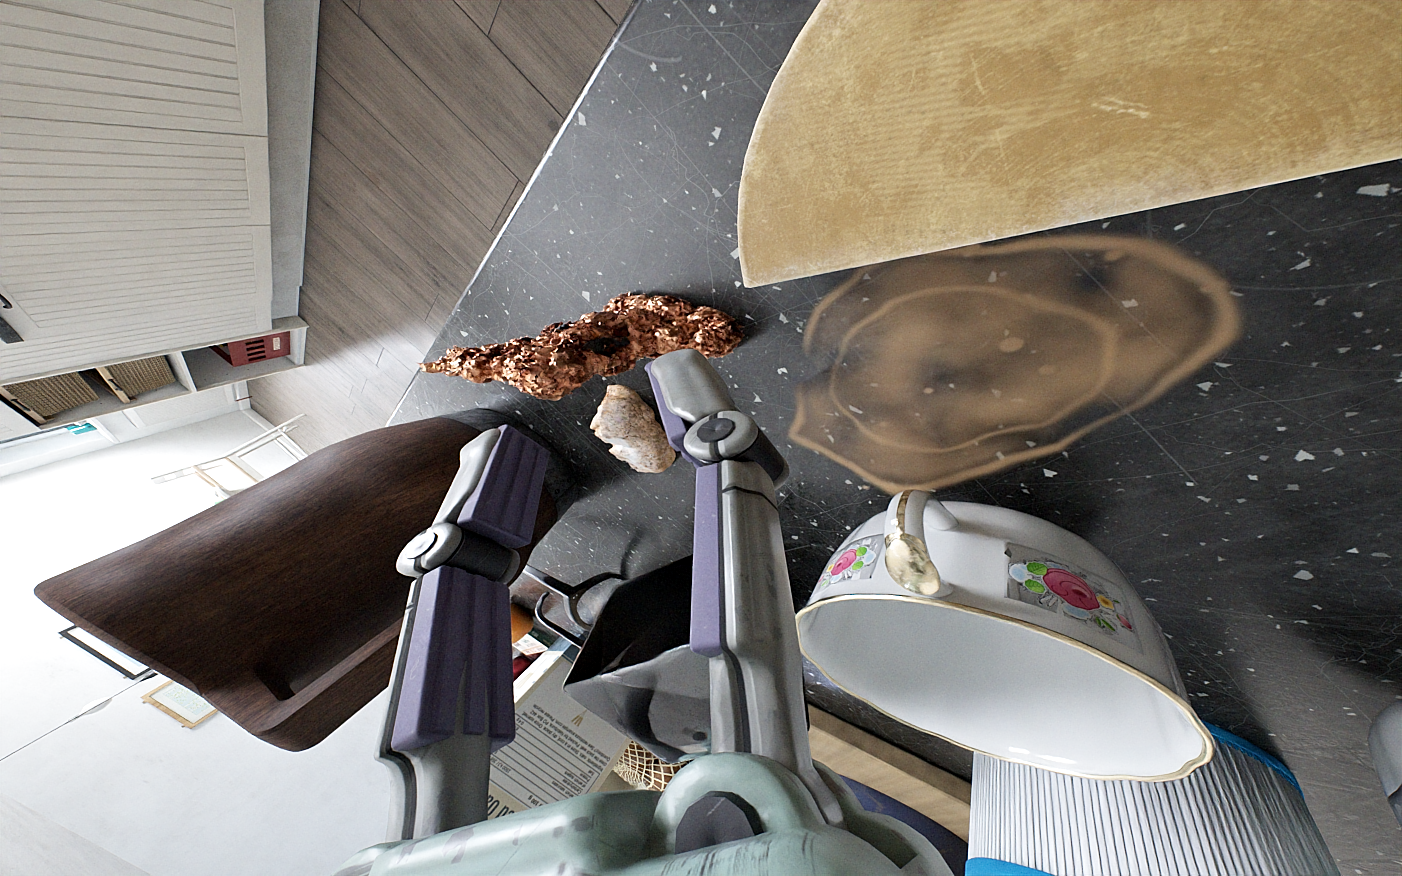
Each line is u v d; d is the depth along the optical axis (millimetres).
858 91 79
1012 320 115
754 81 107
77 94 987
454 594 66
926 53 72
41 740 2713
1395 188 76
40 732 2723
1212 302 96
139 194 1260
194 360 2431
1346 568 116
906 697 146
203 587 155
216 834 2939
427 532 78
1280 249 86
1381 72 55
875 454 161
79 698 2858
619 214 146
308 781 3280
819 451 173
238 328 2085
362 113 1279
